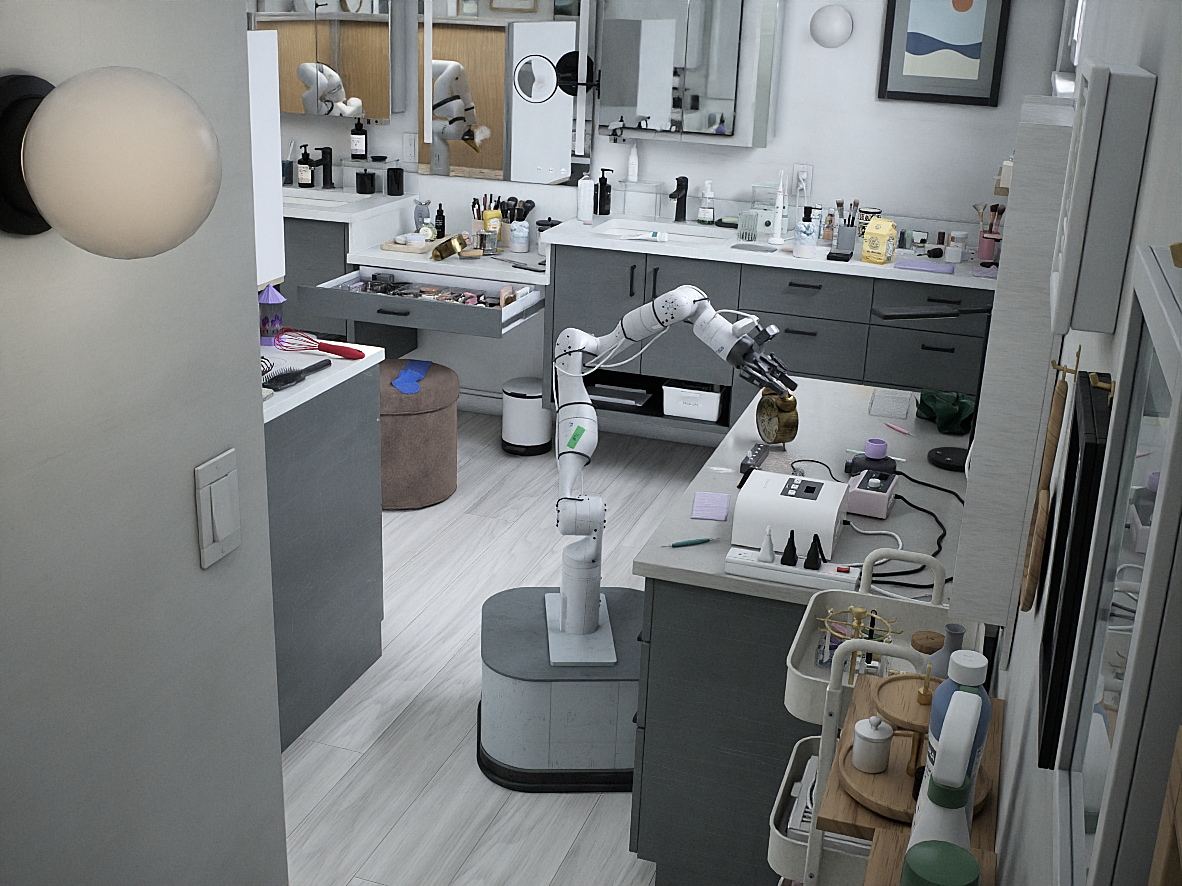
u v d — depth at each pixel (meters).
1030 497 1.593
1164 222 0.687
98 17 1.092
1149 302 0.474
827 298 4.354
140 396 1.226
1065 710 0.617
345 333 4.987
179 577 1.331
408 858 2.699
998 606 1.649
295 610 3.012
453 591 3.903
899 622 2.169
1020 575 1.628
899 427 3.150
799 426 3.155
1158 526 0.380
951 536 2.541
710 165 4.898
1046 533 1.315
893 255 4.329
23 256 1.050
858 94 4.648
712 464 2.875
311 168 5.189
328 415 3.033
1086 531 0.687
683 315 2.897
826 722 1.888
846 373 4.413
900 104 4.612
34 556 1.114
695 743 2.478
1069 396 1.271
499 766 2.945
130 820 1.305
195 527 1.346
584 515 2.924
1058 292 0.887
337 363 3.116
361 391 3.176
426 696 3.321
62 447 1.130
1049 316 1.519
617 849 2.758
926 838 1.057
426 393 4.341
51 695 1.161
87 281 1.130
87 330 1.140
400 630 3.653
